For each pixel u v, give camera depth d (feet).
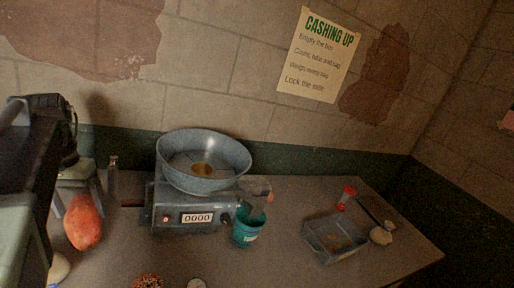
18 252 0.412
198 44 2.107
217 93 2.427
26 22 1.509
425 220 4.213
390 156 4.386
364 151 3.943
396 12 2.740
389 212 3.182
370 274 2.086
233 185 1.738
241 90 2.513
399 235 2.815
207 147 2.051
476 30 3.548
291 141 3.163
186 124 2.468
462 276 3.473
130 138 2.301
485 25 3.499
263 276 1.781
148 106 2.216
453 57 3.654
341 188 3.567
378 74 3.157
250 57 2.362
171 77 2.165
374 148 4.021
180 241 1.853
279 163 3.288
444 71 3.744
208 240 1.956
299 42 2.472
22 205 0.494
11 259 0.388
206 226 1.956
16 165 0.625
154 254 1.664
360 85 3.130
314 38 2.512
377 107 3.498
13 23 1.477
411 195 4.552
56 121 0.926
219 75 2.337
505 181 3.128
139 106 2.181
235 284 1.648
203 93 2.369
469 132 3.671
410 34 3.014
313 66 2.692
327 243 2.327
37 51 1.627
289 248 2.142
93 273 1.375
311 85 2.819
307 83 2.782
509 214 3.029
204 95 2.384
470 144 3.640
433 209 4.102
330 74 2.842
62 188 1.905
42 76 1.724
